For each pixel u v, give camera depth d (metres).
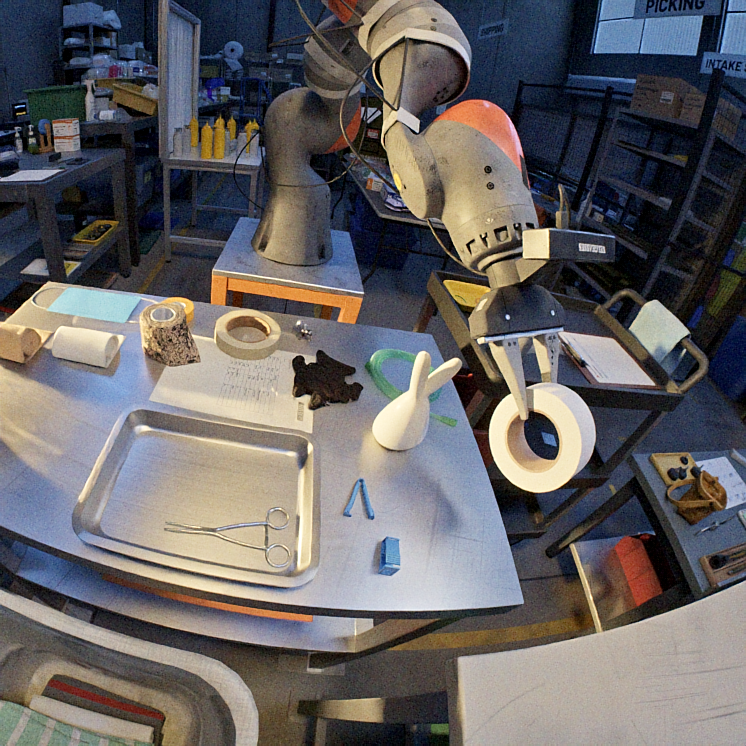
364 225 2.736
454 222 0.351
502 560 0.303
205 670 0.255
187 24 2.305
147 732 0.464
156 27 7.152
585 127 2.288
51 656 0.647
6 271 1.800
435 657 0.725
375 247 2.806
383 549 0.336
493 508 0.362
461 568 0.306
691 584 0.335
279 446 0.453
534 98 6.059
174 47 2.177
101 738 0.432
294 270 0.926
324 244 0.955
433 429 0.479
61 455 0.432
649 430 0.557
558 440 0.828
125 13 6.167
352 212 3.155
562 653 0.196
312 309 2.316
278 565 0.324
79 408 0.501
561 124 2.636
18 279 1.738
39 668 0.615
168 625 0.590
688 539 0.413
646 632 0.172
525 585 0.850
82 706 0.521
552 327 0.311
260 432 0.451
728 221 0.968
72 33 4.763
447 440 0.461
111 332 0.653
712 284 1.193
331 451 0.455
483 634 0.750
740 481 0.462
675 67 2.628
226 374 0.575
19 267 1.840
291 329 0.681
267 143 0.857
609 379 0.585
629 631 0.183
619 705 0.124
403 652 0.757
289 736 0.593
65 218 3.598
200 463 0.435
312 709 0.565
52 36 4.335
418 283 2.696
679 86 0.987
